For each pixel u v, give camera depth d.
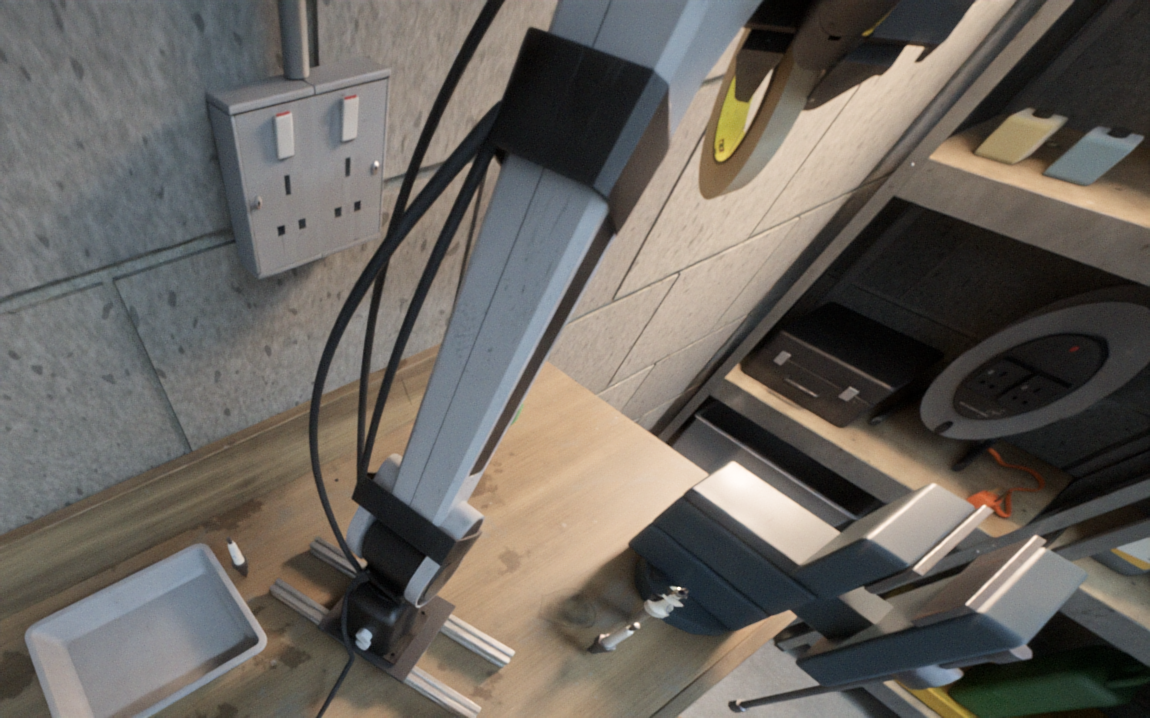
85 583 0.469
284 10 0.229
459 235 0.415
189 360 0.365
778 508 0.360
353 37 0.263
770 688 1.311
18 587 0.426
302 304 0.381
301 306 0.382
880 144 0.733
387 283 0.412
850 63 0.265
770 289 0.983
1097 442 0.920
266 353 0.400
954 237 0.935
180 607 0.450
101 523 0.420
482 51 0.305
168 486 0.430
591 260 0.147
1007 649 0.255
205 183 0.279
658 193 0.524
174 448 0.426
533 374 0.184
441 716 0.398
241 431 0.442
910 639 0.289
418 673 0.396
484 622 0.441
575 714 0.398
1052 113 0.673
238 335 0.371
